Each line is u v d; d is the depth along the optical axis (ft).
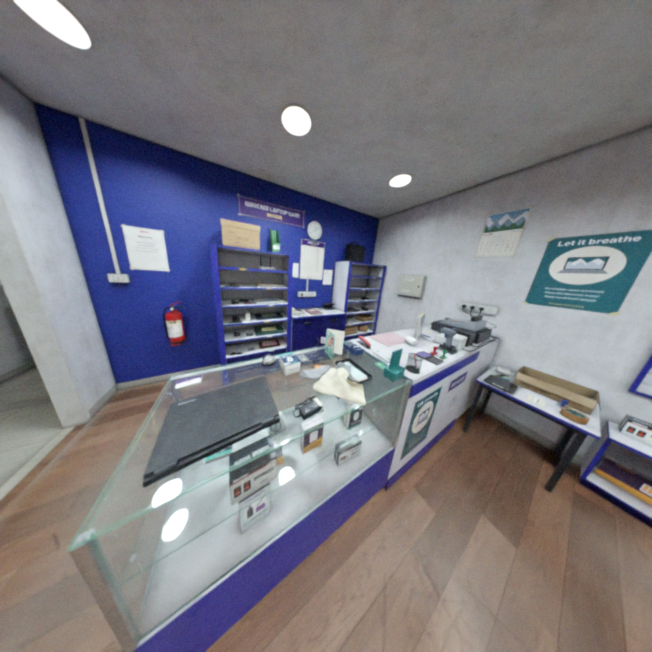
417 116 3.416
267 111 3.524
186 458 1.381
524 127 3.499
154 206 4.979
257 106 3.430
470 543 2.832
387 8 2.073
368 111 3.380
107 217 4.582
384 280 9.407
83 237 4.468
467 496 3.455
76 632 1.963
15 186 3.274
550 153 4.127
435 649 1.999
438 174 5.225
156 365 6.004
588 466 3.660
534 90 2.831
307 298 8.484
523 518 3.182
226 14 2.210
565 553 2.793
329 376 2.630
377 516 3.079
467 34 2.245
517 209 4.875
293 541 2.158
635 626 2.219
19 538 2.584
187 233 5.512
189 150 4.886
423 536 2.876
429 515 3.137
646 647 2.091
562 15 2.038
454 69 2.623
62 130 3.920
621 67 2.471
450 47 2.380
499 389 4.205
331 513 2.499
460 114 3.318
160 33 2.435
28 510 2.872
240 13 2.193
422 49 2.420
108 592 1.129
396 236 8.563
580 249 4.018
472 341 4.429
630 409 3.597
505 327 5.223
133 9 2.220
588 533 3.042
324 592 2.311
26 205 3.432
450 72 2.664
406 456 3.602
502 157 4.359
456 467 3.983
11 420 4.397
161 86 3.166
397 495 3.396
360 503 2.971
